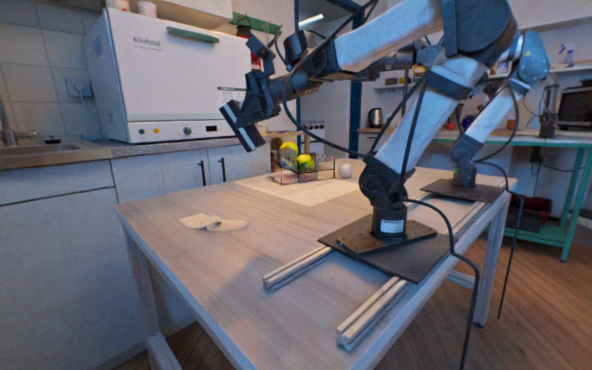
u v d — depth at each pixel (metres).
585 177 1.570
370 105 3.103
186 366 1.054
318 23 4.168
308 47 0.532
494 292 1.451
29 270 0.779
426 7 0.366
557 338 1.149
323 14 3.745
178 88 1.012
